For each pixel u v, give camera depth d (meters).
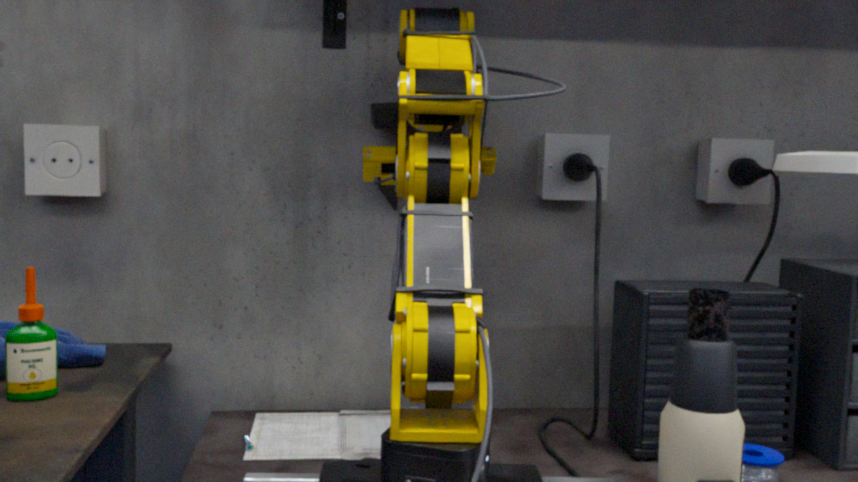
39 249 1.070
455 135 0.812
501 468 0.807
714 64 1.145
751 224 1.176
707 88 1.148
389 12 1.088
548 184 1.080
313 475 0.792
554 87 1.123
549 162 1.077
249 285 1.105
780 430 0.979
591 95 1.130
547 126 1.128
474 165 0.807
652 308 0.951
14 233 1.064
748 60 1.150
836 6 1.156
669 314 0.949
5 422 0.769
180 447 1.117
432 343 0.674
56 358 0.845
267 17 1.071
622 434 0.999
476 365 0.677
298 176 1.097
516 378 1.161
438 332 0.678
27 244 1.067
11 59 1.042
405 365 0.675
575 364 1.168
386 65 1.095
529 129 1.125
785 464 0.976
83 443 0.721
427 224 0.778
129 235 1.080
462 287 0.732
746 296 0.974
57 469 0.663
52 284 1.076
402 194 0.819
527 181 1.133
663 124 1.146
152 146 1.072
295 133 1.091
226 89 1.075
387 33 1.090
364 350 1.132
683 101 1.146
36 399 0.833
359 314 1.126
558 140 1.076
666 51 1.136
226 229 1.094
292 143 1.092
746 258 1.180
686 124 1.150
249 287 1.105
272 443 0.987
